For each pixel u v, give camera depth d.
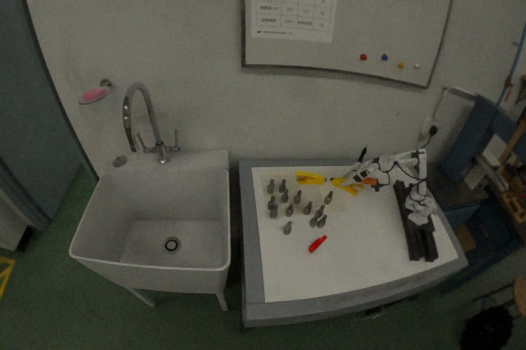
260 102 0.735
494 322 0.446
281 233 0.643
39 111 1.514
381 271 0.505
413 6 0.390
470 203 0.659
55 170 1.769
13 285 1.188
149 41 0.583
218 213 0.979
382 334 0.896
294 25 0.523
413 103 0.662
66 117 0.791
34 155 1.480
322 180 0.756
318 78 0.653
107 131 0.829
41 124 1.555
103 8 0.490
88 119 0.784
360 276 0.509
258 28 0.540
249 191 0.771
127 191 0.900
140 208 0.976
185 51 0.611
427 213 0.532
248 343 1.014
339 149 0.868
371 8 0.440
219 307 1.185
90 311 1.140
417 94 0.629
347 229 0.626
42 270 1.322
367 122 0.758
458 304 0.824
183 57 0.625
